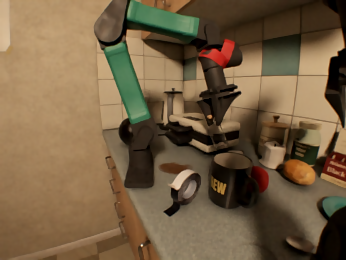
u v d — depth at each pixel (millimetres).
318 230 201
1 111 578
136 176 374
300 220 229
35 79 635
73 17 651
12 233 686
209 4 472
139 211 280
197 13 544
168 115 792
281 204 277
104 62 791
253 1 423
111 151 574
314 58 405
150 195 324
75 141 813
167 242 210
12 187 662
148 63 926
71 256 859
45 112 696
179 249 198
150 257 366
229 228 233
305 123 380
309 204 265
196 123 558
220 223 245
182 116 688
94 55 760
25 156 679
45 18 585
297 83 469
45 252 805
